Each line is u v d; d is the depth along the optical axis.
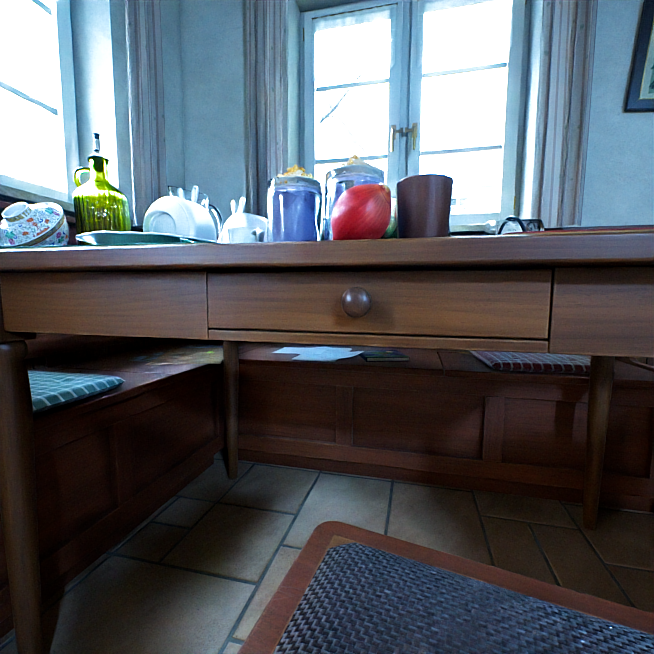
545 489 1.214
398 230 0.484
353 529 0.353
